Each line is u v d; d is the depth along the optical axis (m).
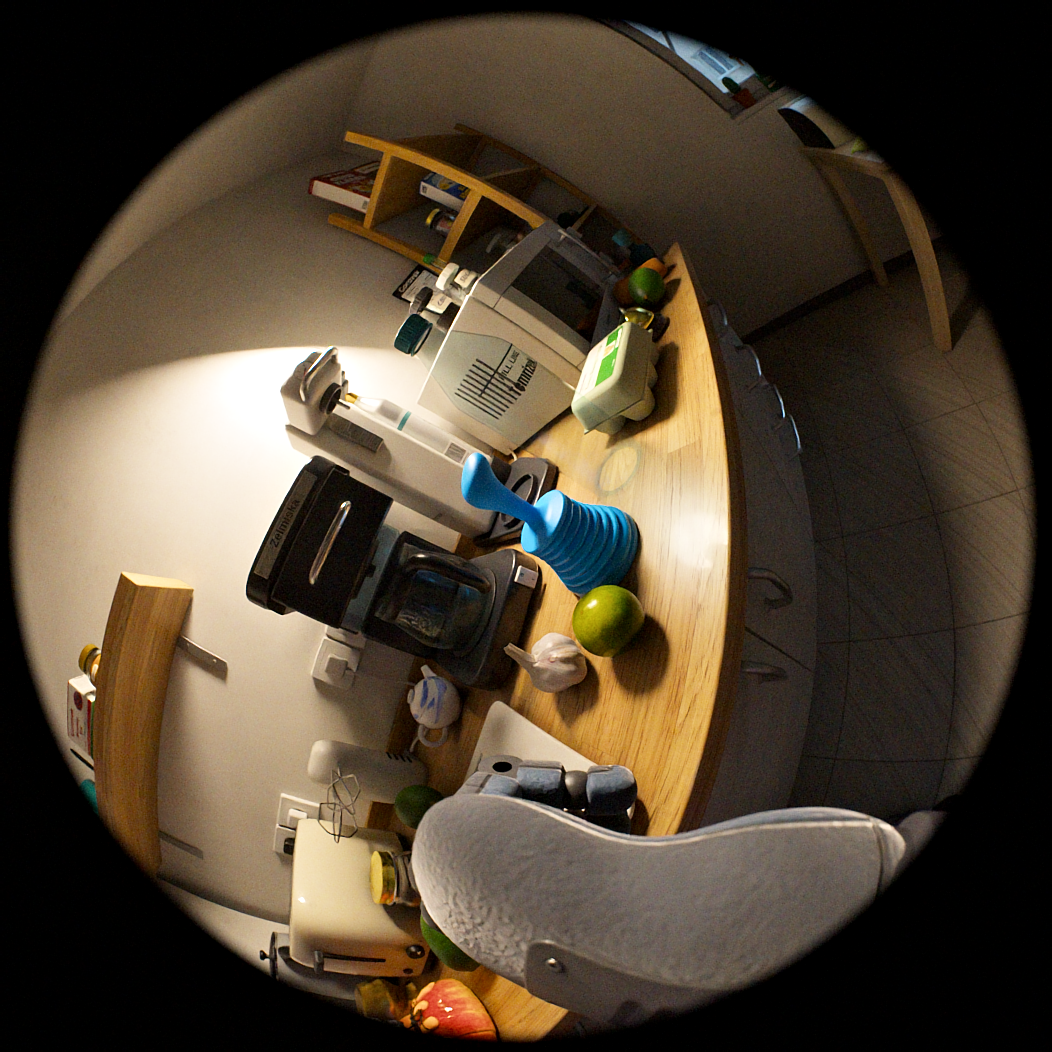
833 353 0.796
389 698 0.535
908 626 0.386
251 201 0.454
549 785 0.076
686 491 0.251
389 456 0.489
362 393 0.627
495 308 0.396
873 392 0.619
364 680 0.520
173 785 0.223
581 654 0.248
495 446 0.731
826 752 0.440
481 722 0.355
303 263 0.570
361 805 0.435
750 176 0.526
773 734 0.308
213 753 0.310
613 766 0.083
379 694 0.527
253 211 0.465
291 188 0.540
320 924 0.110
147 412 0.335
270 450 0.501
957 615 0.255
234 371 0.464
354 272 0.655
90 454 0.235
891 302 0.498
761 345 1.191
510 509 0.264
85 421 0.218
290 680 0.444
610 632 0.201
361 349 0.640
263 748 0.374
